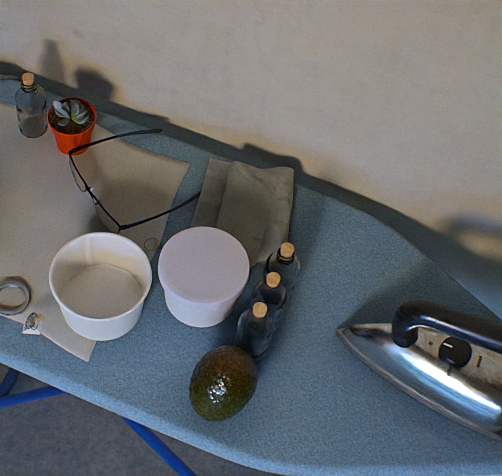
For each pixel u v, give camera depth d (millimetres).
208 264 1083
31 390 1801
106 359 1089
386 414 1085
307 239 1204
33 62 1317
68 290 1117
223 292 1066
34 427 1944
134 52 1222
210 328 1124
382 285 1179
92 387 1068
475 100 1065
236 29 1122
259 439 1055
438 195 1218
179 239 1098
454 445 1072
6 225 1171
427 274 1194
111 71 1270
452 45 1015
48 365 1077
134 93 1289
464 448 1071
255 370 1025
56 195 1202
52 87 1346
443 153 1154
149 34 1184
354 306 1159
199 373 1015
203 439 1050
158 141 1265
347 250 1201
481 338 1007
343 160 1236
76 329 1090
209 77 1207
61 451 1922
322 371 1108
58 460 1911
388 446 1064
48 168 1224
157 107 1294
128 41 1209
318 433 1065
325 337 1132
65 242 1166
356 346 1114
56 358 1083
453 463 1060
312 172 1279
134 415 1062
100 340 1099
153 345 1104
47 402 1977
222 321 1130
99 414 1975
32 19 1243
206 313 1088
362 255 1200
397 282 1183
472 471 1064
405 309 1033
